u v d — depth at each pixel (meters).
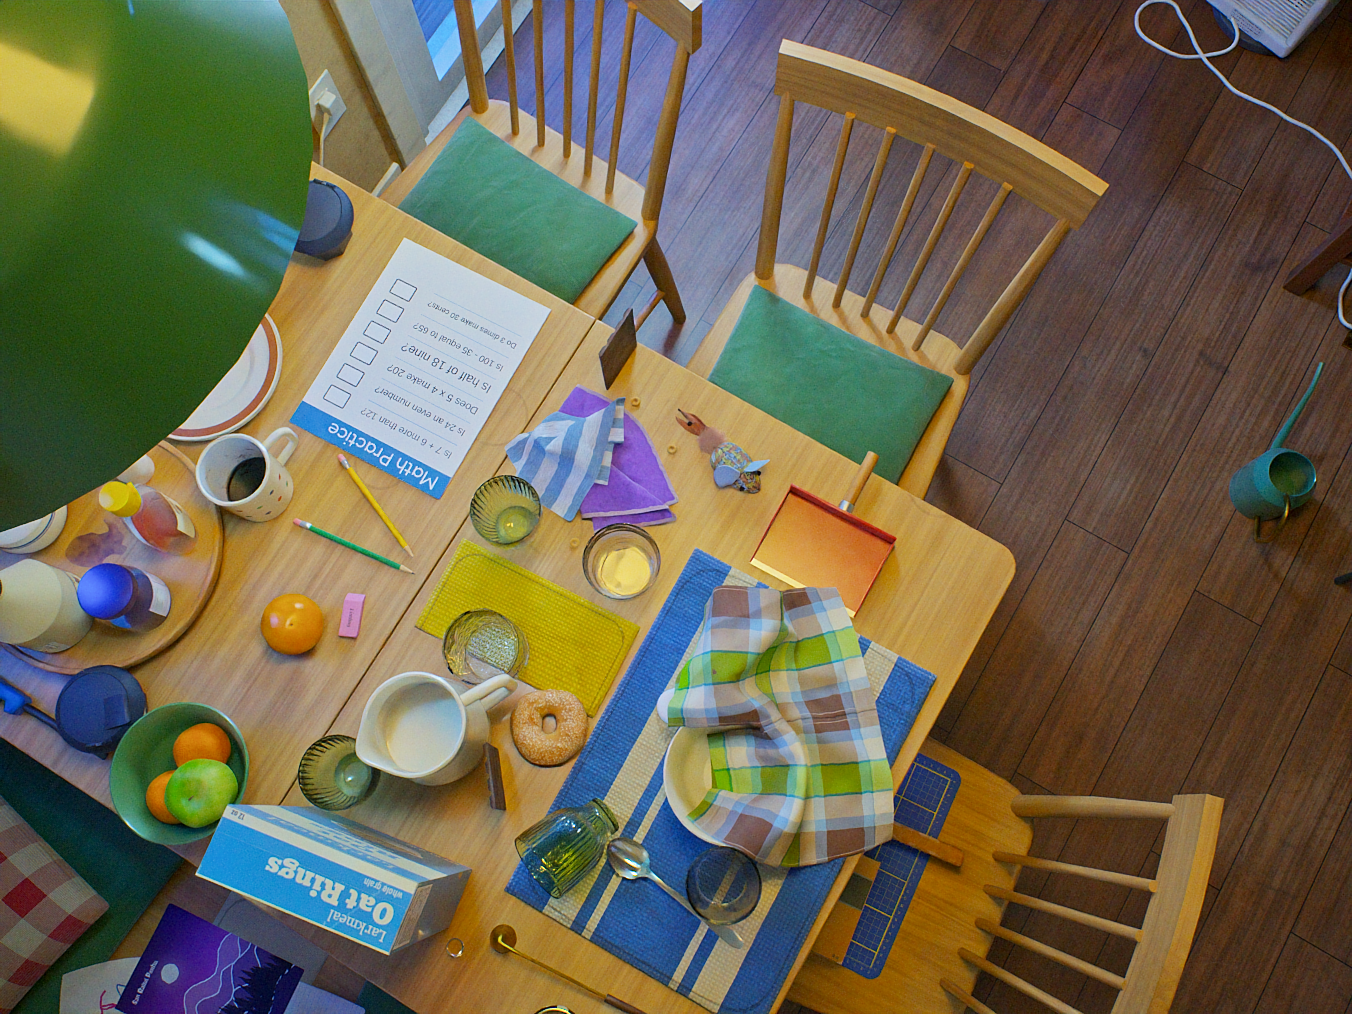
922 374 1.857
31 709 1.469
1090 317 2.379
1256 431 2.320
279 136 0.514
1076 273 2.401
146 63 0.464
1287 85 2.490
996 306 1.714
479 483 1.544
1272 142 2.461
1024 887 2.133
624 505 1.523
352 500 1.541
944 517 1.523
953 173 2.457
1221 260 2.403
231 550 1.529
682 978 1.398
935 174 2.457
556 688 1.479
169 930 1.709
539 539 1.525
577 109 2.505
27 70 0.436
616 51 2.535
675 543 1.521
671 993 1.398
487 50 2.530
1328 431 2.317
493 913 1.421
